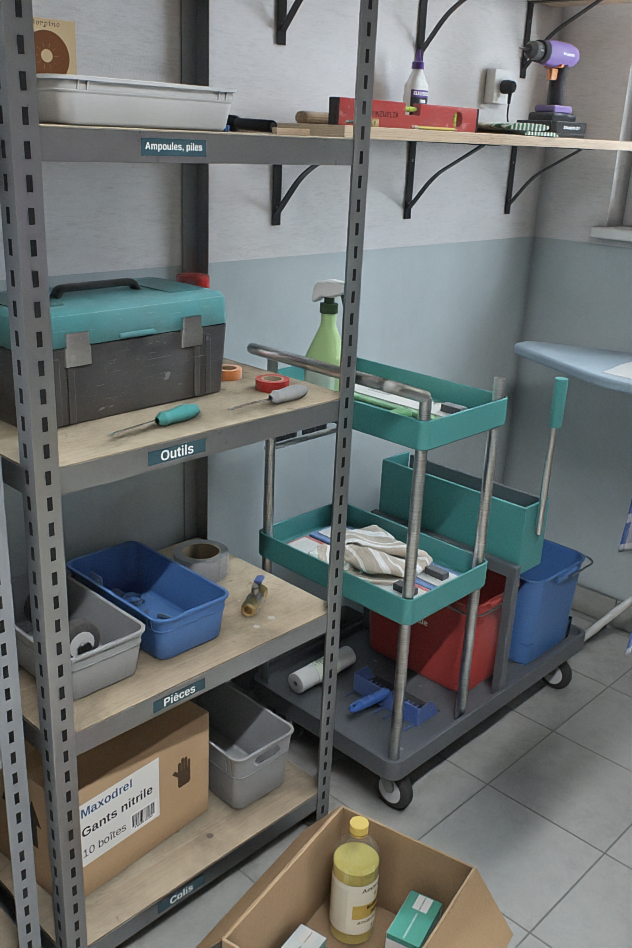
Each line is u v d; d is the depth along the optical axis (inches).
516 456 117.92
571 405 110.72
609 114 99.48
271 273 80.01
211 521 83.20
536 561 85.46
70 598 66.14
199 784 71.96
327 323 73.14
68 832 56.66
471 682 87.50
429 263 95.87
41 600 50.51
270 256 79.38
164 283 63.01
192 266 73.37
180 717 69.60
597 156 101.47
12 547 68.71
